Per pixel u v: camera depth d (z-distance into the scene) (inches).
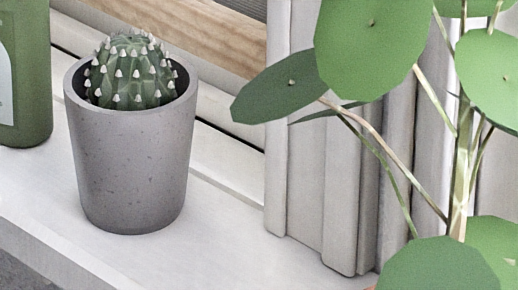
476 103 21.41
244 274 32.61
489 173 27.70
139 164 32.92
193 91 33.38
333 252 32.57
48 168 36.23
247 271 32.71
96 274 32.85
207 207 34.90
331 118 31.61
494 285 20.26
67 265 33.50
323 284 32.36
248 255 33.24
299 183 33.21
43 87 36.72
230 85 38.38
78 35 41.07
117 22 40.83
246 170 36.37
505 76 21.94
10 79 36.25
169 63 34.24
